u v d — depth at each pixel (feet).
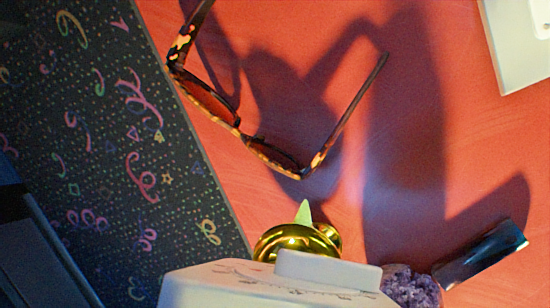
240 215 1.168
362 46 0.908
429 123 0.951
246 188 1.125
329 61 0.936
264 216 1.154
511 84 0.838
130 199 4.073
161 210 4.057
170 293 0.236
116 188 4.049
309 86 0.969
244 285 0.257
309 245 1.045
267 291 0.252
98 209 4.211
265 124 1.033
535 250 1.035
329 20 0.899
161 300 0.241
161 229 4.161
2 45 3.613
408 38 0.883
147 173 3.898
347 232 1.122
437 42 0.875
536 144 0.924
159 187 3.941
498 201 0.999
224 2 0.926
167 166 3.820
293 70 0.961
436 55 0.886
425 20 0.861
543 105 0.887
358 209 1.085
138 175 3.929
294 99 0.990
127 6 3.246
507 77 0.834
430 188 1.019
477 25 0.847
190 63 1.003
